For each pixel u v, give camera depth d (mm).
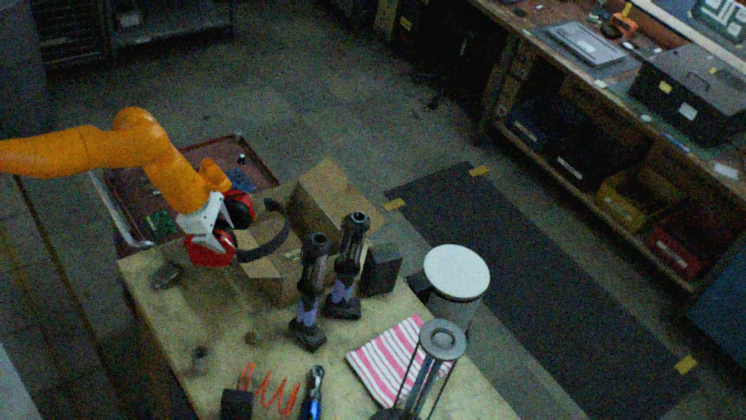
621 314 3053
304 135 3585
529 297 3031
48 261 2728
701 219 3264
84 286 2673
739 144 2850
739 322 2792
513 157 3761
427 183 3473
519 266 3159
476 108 3965
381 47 4358
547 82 3897
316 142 3560
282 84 3880
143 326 1816
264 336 1577
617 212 3257
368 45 4348
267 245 1293
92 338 2515
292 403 1468
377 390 1511
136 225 1945
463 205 3399
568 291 3100
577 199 3591
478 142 3773
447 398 1543
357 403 1495
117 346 2511
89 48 3686
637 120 2855
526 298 3023
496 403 1556
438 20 4189
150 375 1987
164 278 1610
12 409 1371
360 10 4333
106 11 3500
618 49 3272
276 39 4208
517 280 3094
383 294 1727
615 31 3353
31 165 969
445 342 1143
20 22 2803
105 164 1028
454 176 3549
